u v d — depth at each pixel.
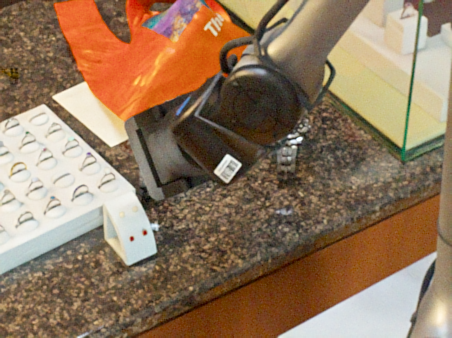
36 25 1.675
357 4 0.900
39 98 1.543
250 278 1.313
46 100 1.539
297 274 1.357
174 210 1.370
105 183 1.365
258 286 1.330
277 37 0.954
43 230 1.309
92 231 1.347
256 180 1.407
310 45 0.932
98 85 1.547
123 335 1.248
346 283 1.416
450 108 0.913
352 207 1.367
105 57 1.605
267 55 0.958
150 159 1.192
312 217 1.355
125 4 1.711
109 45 1.624
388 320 1.190
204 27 1.471
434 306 1.006
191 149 1.026
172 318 1.284
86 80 1.566
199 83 1.488
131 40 1.640
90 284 1.283
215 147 1.014
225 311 1.321
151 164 1.192
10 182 1.372
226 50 0.984
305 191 1.390
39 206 1.339
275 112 0.957
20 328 1.236
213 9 1.653
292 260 1.337
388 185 1.394
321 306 1.412
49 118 1.463
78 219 1.330
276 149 0.986
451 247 0.971
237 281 1.303
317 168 1.421
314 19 0.918
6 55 1.620
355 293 1.435
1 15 1.697
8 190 1.333
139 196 1.391
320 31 0.921
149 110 1.160
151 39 1.502
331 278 1.395
